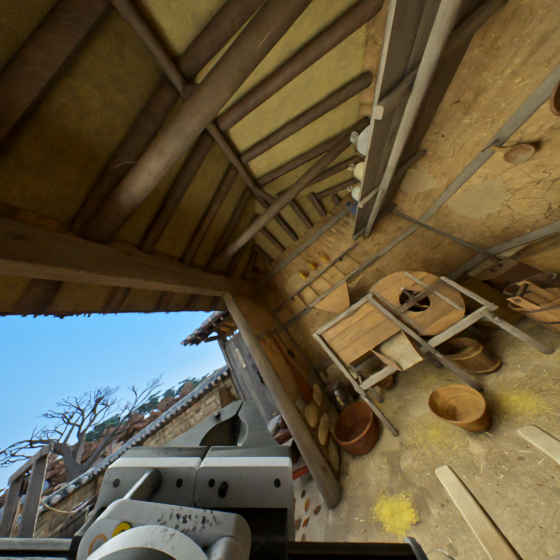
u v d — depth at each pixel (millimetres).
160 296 1728
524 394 846
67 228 1016
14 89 737
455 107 1114
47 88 817
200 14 1017
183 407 3651
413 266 2018
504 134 1035
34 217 912
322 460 1096
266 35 815
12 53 754
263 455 64
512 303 1121
